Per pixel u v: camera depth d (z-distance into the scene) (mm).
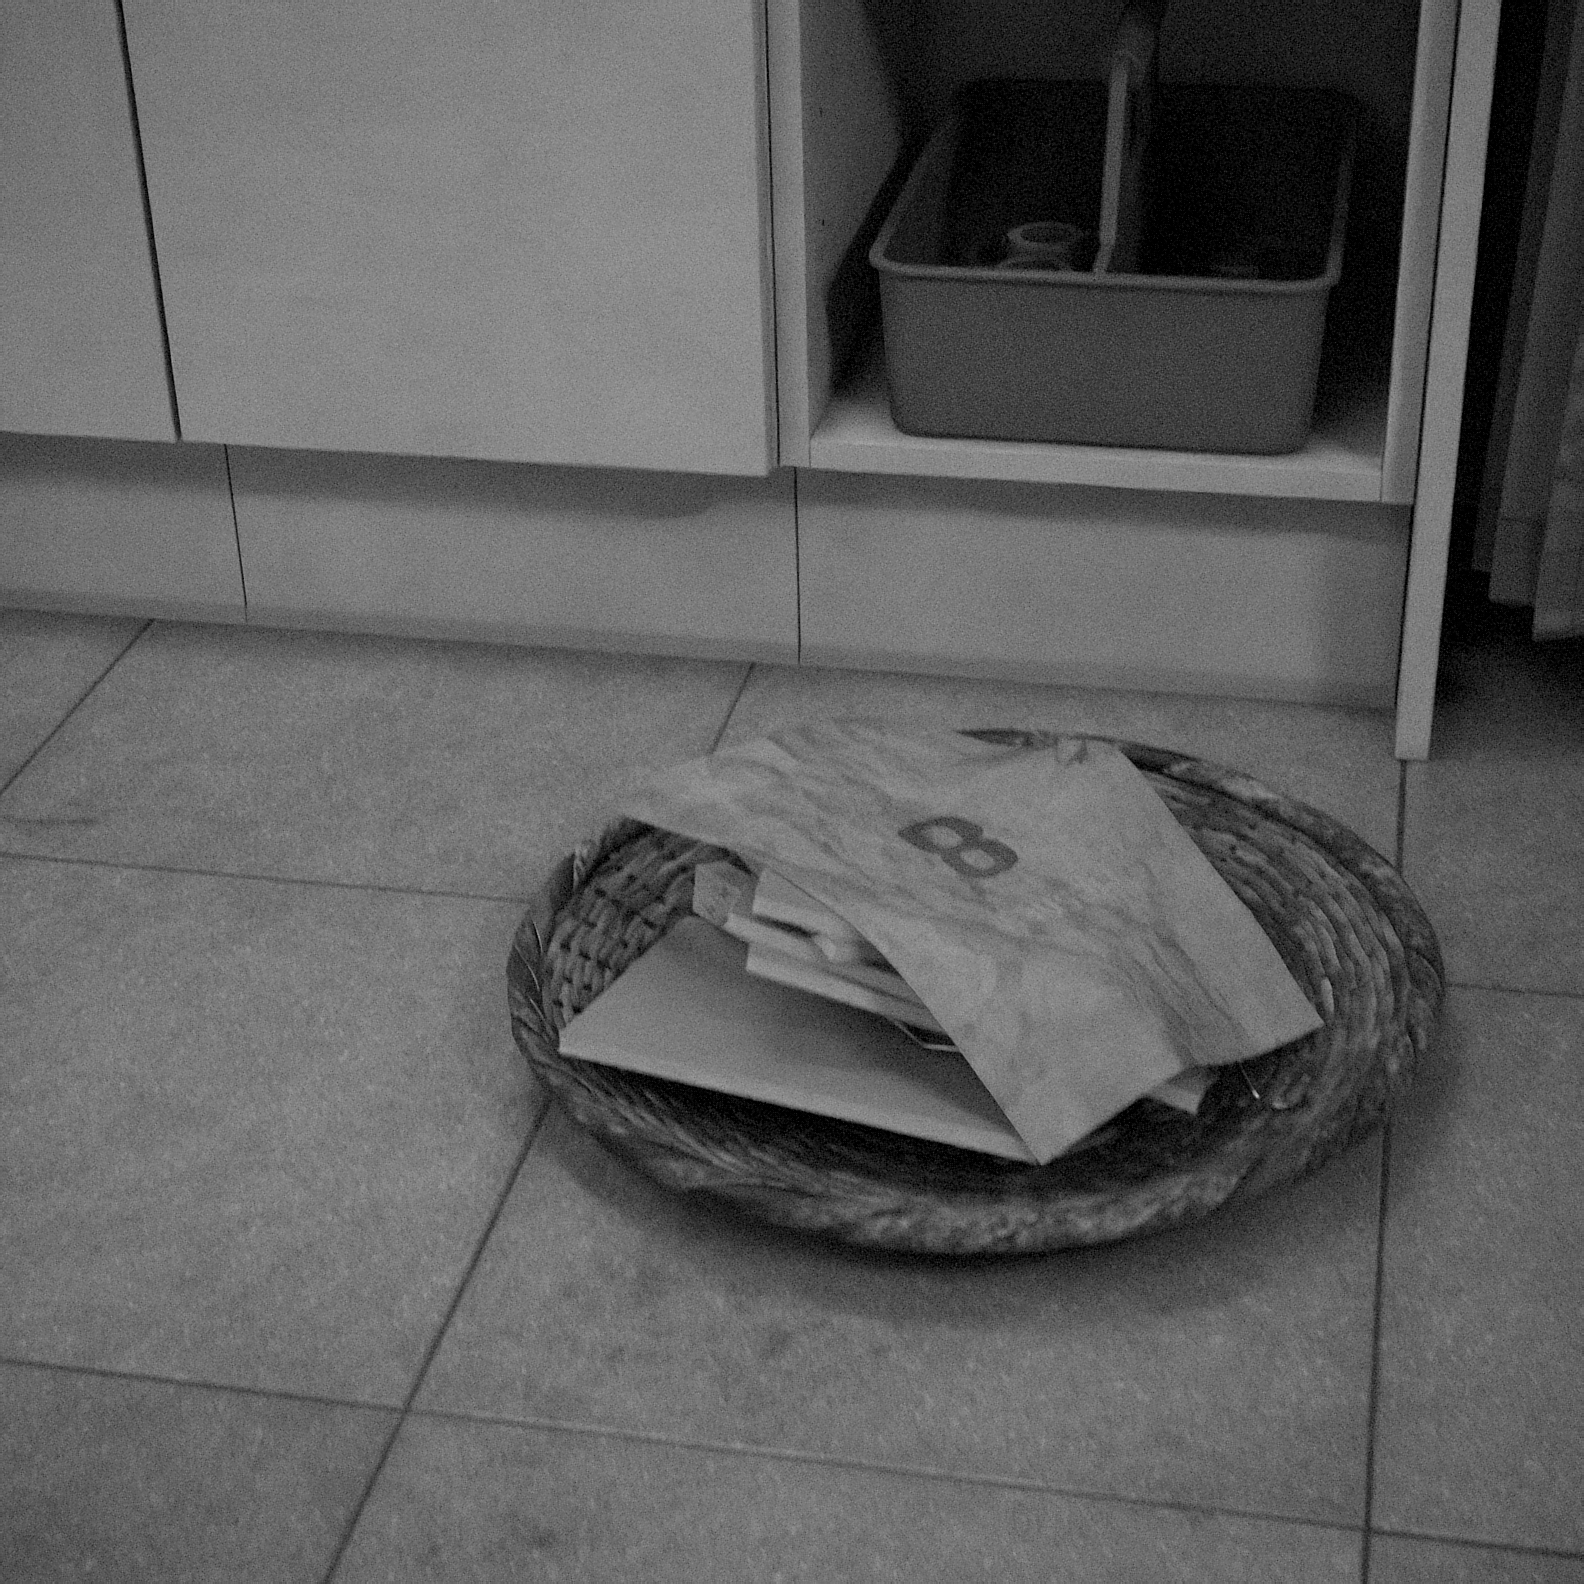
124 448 1811
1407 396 1578
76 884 1583
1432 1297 1257
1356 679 1717
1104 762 1439
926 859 1380
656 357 1635
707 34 1538
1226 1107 1363
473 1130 1379
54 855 1611
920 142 1947
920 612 1754
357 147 1610
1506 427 1603
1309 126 1880
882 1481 1167
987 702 1739
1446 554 1598
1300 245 1911
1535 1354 1223
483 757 1695
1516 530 1587
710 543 1760
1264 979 1398
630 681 1774
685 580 1776
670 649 1800
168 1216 1328
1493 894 1538
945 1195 1306
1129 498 1690
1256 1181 1251
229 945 1526
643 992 1395
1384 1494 1154
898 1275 1279
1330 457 1623
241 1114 1395
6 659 1821
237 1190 1344
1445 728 1697
